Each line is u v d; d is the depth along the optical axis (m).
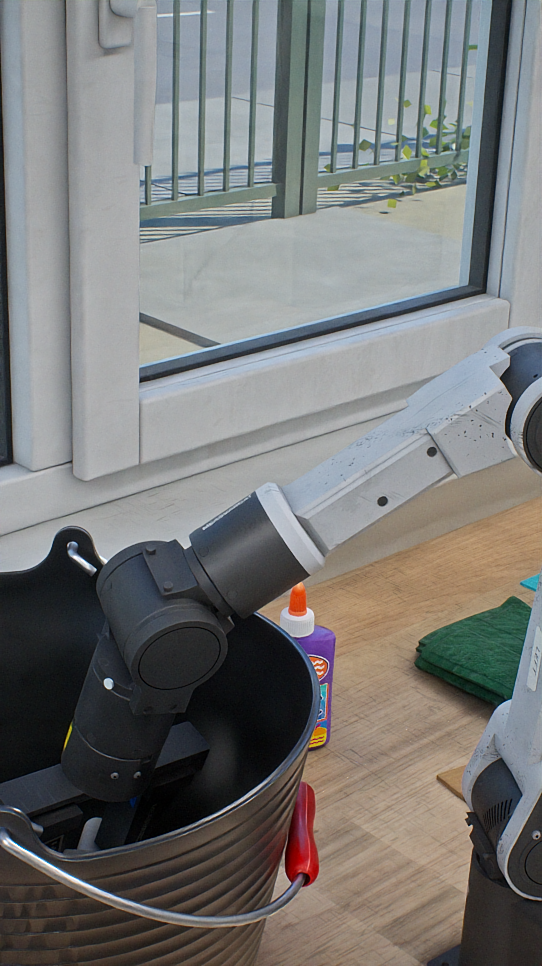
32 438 1.381
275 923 1.136
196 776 1.129
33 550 1.370
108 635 0.967
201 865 0.877
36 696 1.147
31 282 1.328
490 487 1.770
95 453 1.404
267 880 0.959
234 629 1.091
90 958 0.874
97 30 1.268
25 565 1.343
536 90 1.654
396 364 1.640
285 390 1.541
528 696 1.009
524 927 1.032
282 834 0.958
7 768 1.154
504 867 1.004
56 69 1.280
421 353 1.661
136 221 1.354
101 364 1.377
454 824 1.252
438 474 0.914
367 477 0.907
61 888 0.840
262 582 0.913
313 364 1.556
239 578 0.909
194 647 0.914
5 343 1.366
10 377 1.381
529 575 1.653
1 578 1.122
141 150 1.277
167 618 0.899
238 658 1.090
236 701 1.093
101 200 1.323
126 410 1.413
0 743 1.147
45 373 1.368
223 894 0.907
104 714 0.952
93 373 1.374
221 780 1.112
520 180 1.689
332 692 1.427
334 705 1.407
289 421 1.591
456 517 1.745
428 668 1.454
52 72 1.278
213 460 1.536
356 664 1.474
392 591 1.610
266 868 0.948
